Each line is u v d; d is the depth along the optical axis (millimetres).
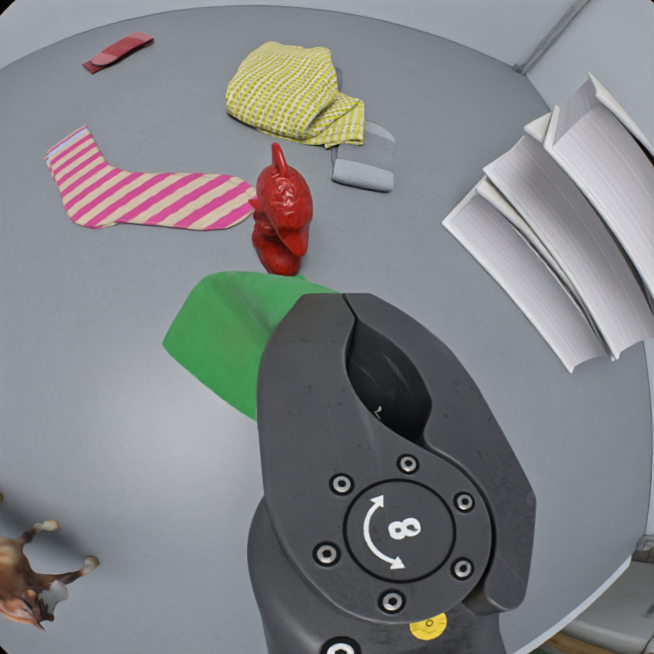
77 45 292
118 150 272
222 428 243
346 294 139
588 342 302
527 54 496
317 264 293
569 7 307
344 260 300
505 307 335
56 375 214
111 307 240
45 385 209
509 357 321
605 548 305
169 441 230
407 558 55
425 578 51
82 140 259
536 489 295
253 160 304
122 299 244
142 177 267
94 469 207
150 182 268
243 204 285
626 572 812
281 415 79
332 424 79
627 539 321
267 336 250
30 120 248
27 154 241
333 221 307
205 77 320
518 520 61
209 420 242
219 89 319
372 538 58
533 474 298
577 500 307
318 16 414
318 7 419
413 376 99
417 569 53
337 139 311
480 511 63
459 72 455
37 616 61
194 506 222
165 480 221
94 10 265
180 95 305
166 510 215
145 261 256
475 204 300
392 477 69
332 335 108
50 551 170
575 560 288
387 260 311
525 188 257
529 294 327
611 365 372
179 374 244
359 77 377
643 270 188
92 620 159
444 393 90
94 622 159
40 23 209
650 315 212
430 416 83
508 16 398
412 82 404
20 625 113
